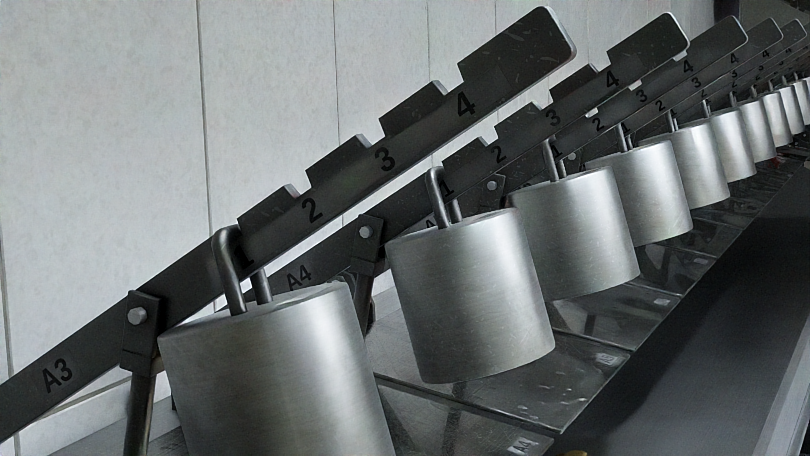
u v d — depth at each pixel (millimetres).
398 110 519
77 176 835
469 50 1546
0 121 764
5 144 769
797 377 1467
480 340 760
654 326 1269
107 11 861
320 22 1164
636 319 1283
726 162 1704
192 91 964
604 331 1221
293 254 1126
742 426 1472
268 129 1077
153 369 586
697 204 1469
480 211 1061
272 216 551
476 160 784
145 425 599
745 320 2013
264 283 574
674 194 1241
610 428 1483
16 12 775
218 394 526
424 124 515
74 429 839
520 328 766
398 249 776
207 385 528
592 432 1470
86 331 602
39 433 805
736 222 1922
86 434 851
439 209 787
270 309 533
